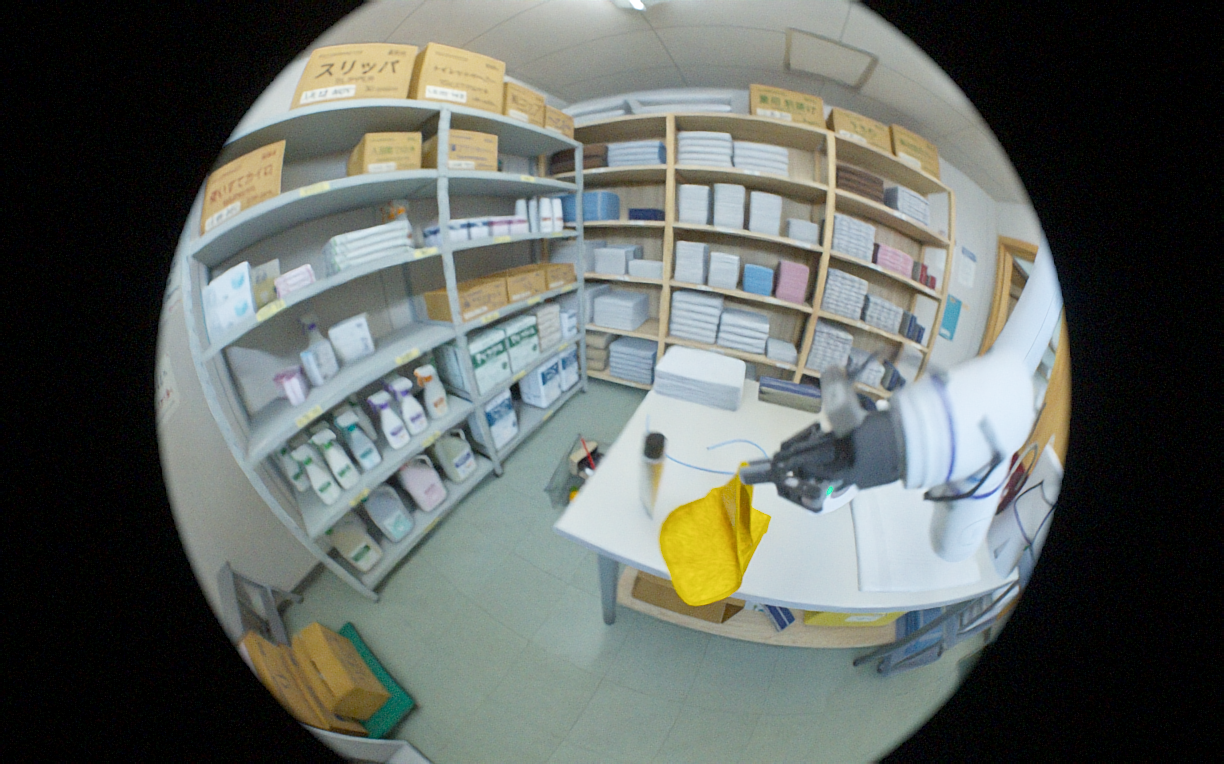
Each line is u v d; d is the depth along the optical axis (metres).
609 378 2.162
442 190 0.729
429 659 0.561
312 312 0.658
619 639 0.762
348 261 0.557
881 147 0.622
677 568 0.327
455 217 1.185
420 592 0.810
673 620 0.655
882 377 1.322
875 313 1.136
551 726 0.431
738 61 0.695
